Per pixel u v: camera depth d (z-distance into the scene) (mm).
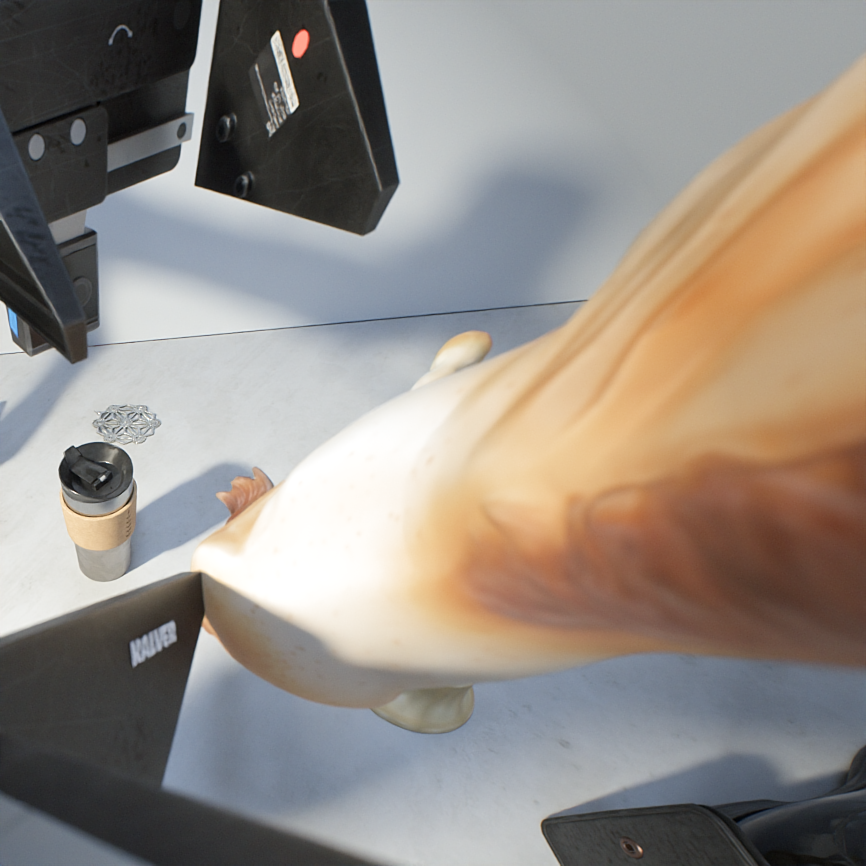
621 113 421
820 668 293
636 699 305
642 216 473
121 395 642
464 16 398
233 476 504
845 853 195
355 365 567
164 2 122
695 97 404
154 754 77
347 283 584
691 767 279
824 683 288
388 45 421
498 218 500
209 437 550
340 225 122
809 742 274
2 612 467
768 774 270
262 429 537
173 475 526
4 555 513
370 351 576
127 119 148
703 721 291
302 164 124
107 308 684
